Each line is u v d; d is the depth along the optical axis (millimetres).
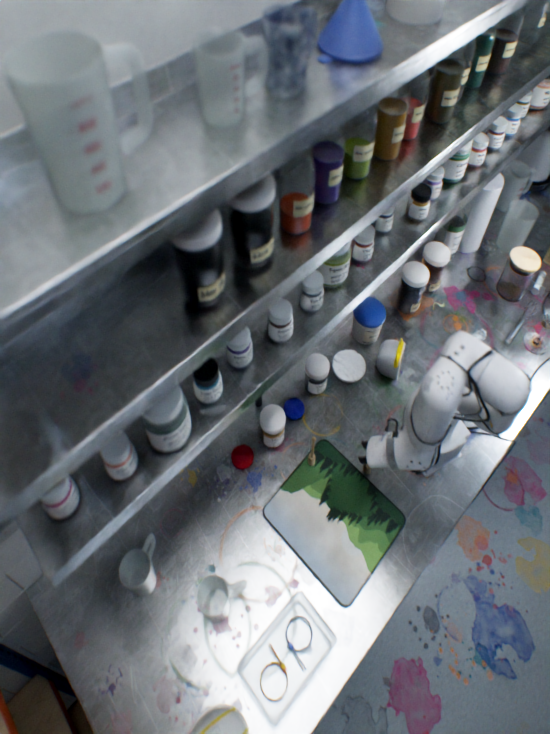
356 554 1144
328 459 1277
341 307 1113
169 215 571
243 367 1018
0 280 501
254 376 1005
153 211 564
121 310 804
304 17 828
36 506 849
